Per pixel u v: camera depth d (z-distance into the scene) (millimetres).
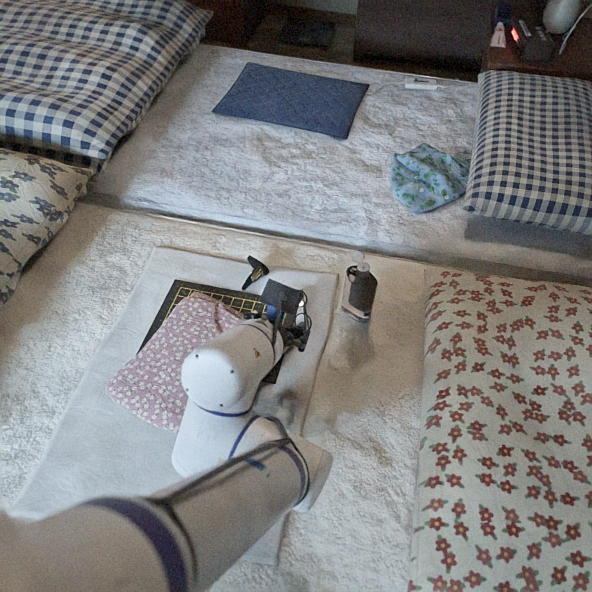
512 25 1984
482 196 1330
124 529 350
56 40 1614
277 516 626
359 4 2773
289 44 3109
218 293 1227
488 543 764
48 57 1519
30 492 934
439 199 1446
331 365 1124
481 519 782
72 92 1452
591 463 834
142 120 1668
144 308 1195
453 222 1422
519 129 1442
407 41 2861
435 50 2867
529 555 759
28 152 1420
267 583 861
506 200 1323
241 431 815
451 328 1005
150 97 1555
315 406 1061
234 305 1207
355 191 1489
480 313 1013
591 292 1067
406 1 2717
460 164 1533
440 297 1076
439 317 1042
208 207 1436
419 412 1062
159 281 1247
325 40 3105
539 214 1324
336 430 1031
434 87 1819
